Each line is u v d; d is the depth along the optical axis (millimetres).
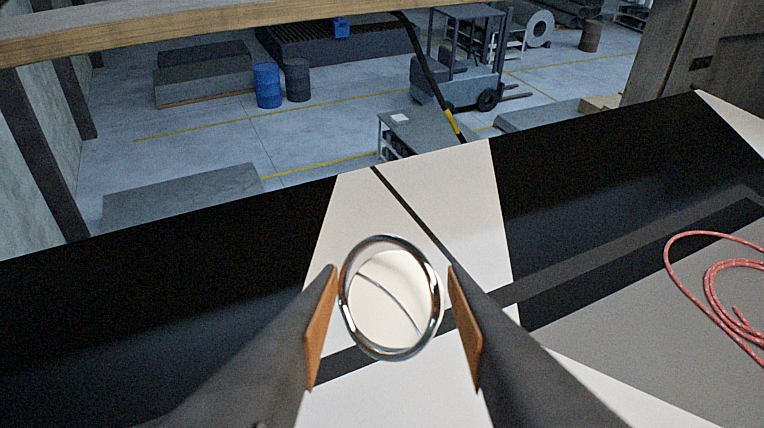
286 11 656
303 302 138
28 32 543
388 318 178
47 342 416
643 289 479
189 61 11410
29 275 485
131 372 395
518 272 499
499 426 94
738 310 447
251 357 103
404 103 10223
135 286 477
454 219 571
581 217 576
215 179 6999
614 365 405
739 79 1253
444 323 444
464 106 10149
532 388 88
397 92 10693
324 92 10658
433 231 553
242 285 481
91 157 8379
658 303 463
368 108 10003
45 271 491
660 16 1088
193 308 455
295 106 10061
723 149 725
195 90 10064
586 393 85
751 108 1392
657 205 598
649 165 679
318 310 135
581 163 679
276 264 506
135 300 461
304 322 125
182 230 549
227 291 474
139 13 592
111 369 397
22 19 597
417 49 907
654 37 1120
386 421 366
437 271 500
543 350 104
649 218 576
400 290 180
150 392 381
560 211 586
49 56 557
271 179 7817
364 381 394
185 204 6498
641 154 704
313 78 11326
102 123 9470
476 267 505
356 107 10037
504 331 115
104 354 409
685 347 419
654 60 1139
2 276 482
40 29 551
